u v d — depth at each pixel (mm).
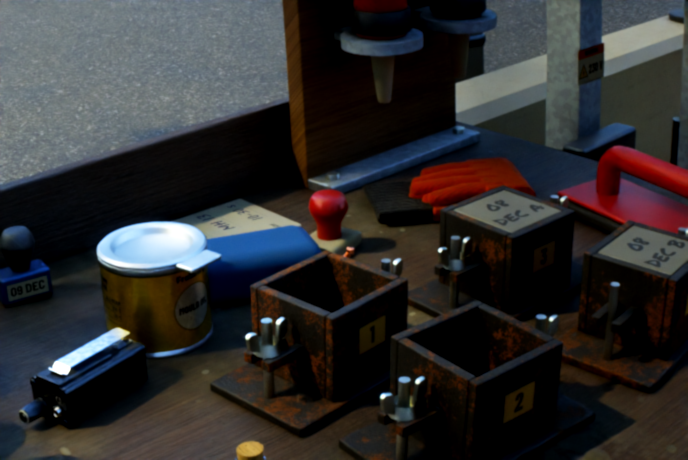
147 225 965
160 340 917
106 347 867
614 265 793
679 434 702
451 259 894
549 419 721
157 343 919
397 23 1095
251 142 1220
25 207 1102
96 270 1103
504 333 744
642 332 787
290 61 1182
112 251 935
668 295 757
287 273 859
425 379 709
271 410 813
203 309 925
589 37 1392
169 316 909
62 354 955
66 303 1044
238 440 798
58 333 991
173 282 898
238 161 1218
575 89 1416
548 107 1470
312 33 1163
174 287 900
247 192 1239
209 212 1193
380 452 741
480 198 941
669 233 821
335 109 1211
